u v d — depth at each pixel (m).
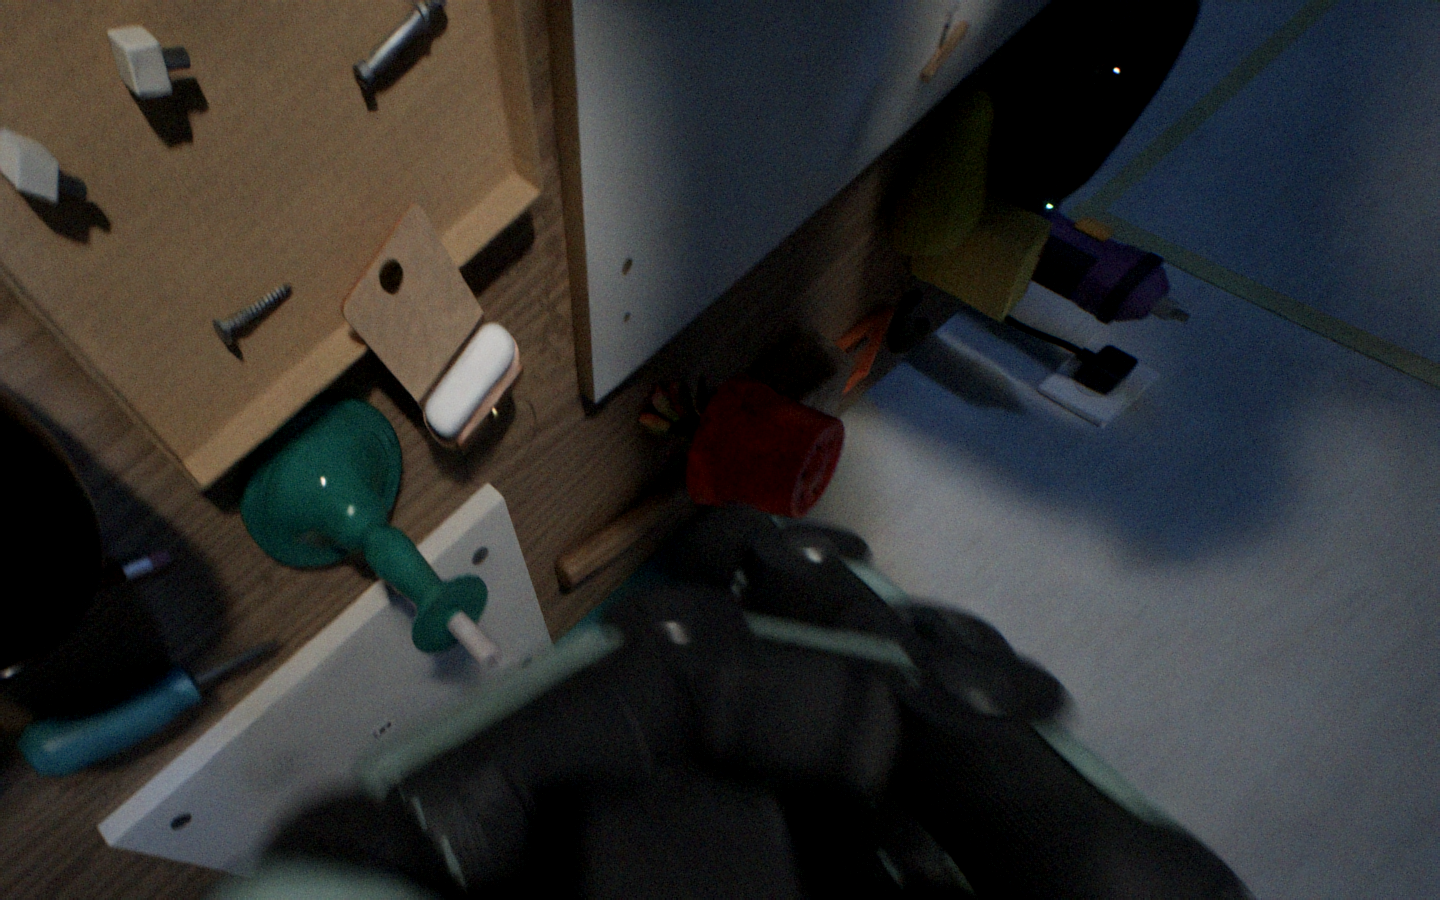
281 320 0.331
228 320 0.316
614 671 0.100
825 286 0.633
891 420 0.873
